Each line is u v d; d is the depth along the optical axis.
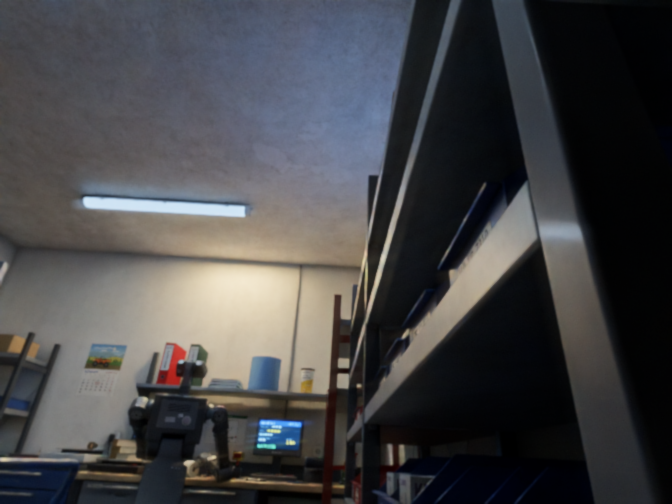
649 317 0.123
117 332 3.548
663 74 0.370
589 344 0.131
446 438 1.251
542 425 0.797
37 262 3.831
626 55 0.355
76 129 2.422
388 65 1.929
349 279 3.843
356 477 1.666
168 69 2.012
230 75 2.025
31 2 1.744
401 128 0.771
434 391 0.515
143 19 1.787
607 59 0.178
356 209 3.026
